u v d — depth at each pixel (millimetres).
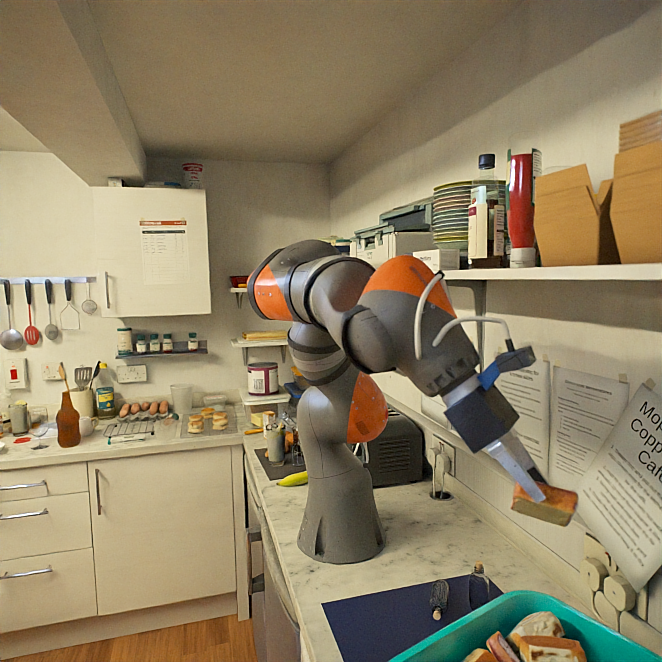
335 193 2800
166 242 2387
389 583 1173
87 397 2534
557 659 724
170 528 2258
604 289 1003
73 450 2140
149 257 2373
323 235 2913
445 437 1589
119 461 2174
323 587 1163
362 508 1291
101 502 2169
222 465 2295
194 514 2281
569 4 1058
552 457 1165
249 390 2574
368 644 979
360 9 1216
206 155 2625
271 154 2631
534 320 1213
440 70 1590
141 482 2206
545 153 1149
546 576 1188
